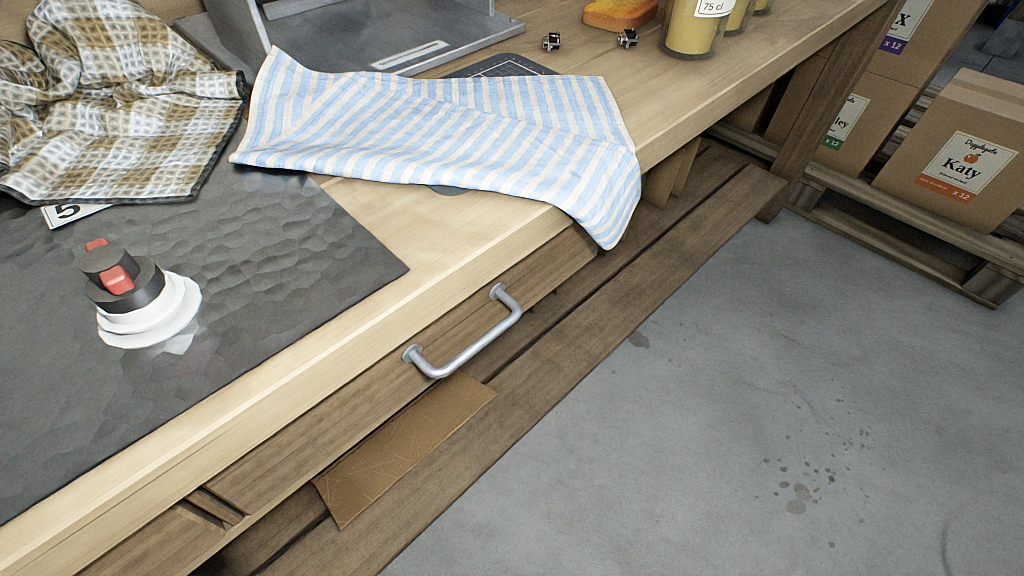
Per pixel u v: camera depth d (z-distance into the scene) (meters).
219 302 0.317
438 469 0.858
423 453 0.703
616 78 0.542
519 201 0.397
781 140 1.591
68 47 0.455
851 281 1.406
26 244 0.352
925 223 1.355
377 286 0.330
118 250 0.278
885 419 1.121
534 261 0.512
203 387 0.278
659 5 0.692
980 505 0.997
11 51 0.475
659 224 1.297
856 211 1.616
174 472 0.264
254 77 0.509
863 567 0.920
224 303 0.317
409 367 0.452
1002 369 1.214
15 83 0.446
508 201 0.396
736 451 1.067
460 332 0.485
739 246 1.499
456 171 0.394
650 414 1.123
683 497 1.001
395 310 0.324
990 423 1.117
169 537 0.346
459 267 0.350
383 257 0.348
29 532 0.229
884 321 1.311
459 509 0.981
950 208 1.350
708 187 1.406
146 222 0.369
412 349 0.431
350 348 0.313
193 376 0.282
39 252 0.347
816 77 1.420
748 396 1.157
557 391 0.963
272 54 0.461
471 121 0.468
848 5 0.699
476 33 0.590
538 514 0.976
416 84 0.518
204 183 0.400
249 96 0.501
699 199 1.369
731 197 1.376
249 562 0.759
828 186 1.485
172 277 0.316
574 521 0.968
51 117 0.430
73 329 0.302
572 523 0.966
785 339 1.268
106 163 0.411
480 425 0.913
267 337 0.300
